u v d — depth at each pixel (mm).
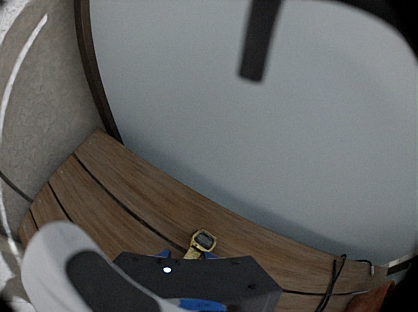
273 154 163
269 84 115
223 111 163
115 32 150
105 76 233
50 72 160
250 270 93
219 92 149
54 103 201
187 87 165
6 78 65
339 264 142
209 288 73
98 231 183
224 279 84
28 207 178
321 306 86
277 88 114
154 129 263
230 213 224
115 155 271
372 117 64
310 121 113
